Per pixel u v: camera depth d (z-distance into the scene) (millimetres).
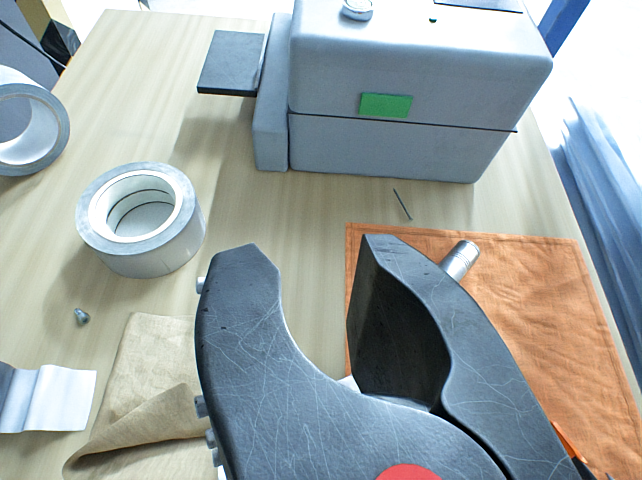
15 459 282
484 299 380
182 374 311
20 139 429
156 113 486
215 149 461
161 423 274
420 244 409
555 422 311
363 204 433
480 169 428
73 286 358
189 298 360
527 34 331
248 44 461
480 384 86
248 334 94
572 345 361
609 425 324
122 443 269
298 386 83
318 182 445
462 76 325
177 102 500
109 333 337
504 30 332
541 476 71
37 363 320
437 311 104
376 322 137
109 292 357
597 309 383
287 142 408
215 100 507
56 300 350
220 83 419
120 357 309
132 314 330
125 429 263
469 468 72
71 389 304
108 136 460
